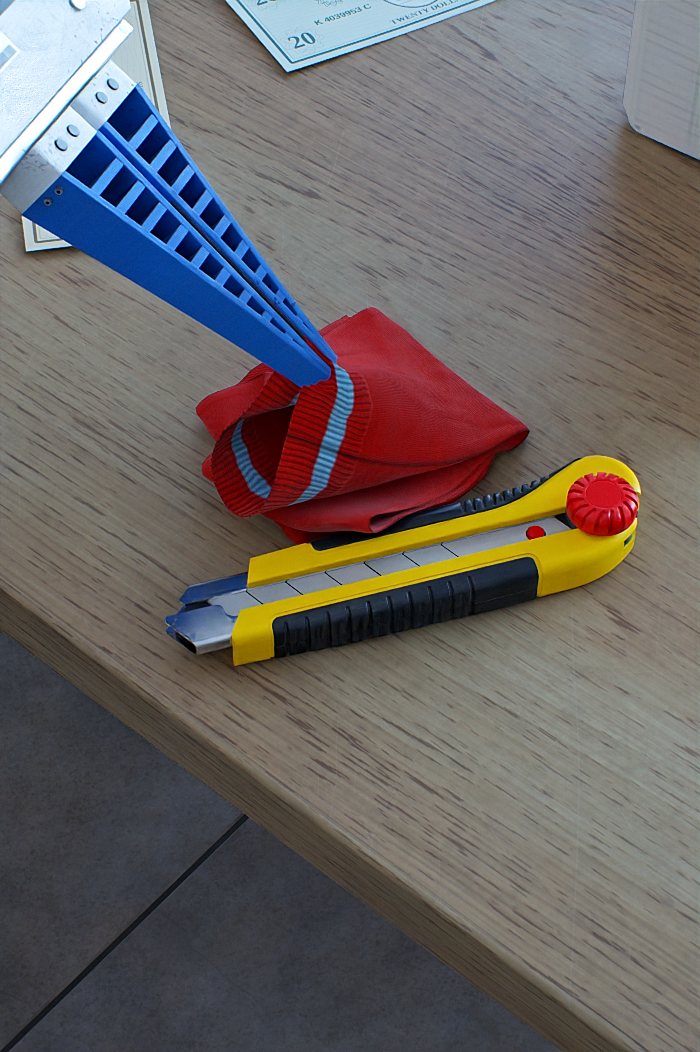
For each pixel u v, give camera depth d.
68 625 0.767
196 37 0.970
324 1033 1.486
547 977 0.683
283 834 0.742
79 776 1.614
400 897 0.710
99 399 0.834
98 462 0.815
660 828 0.717
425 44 0.968
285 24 0.973
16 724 1.642
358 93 0.947
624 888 0.703
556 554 0.765
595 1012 0.676
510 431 0.809
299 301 0.868
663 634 0.767
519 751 0.736
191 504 0.802
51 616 0.770
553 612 0.772
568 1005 0.678
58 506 0.801
